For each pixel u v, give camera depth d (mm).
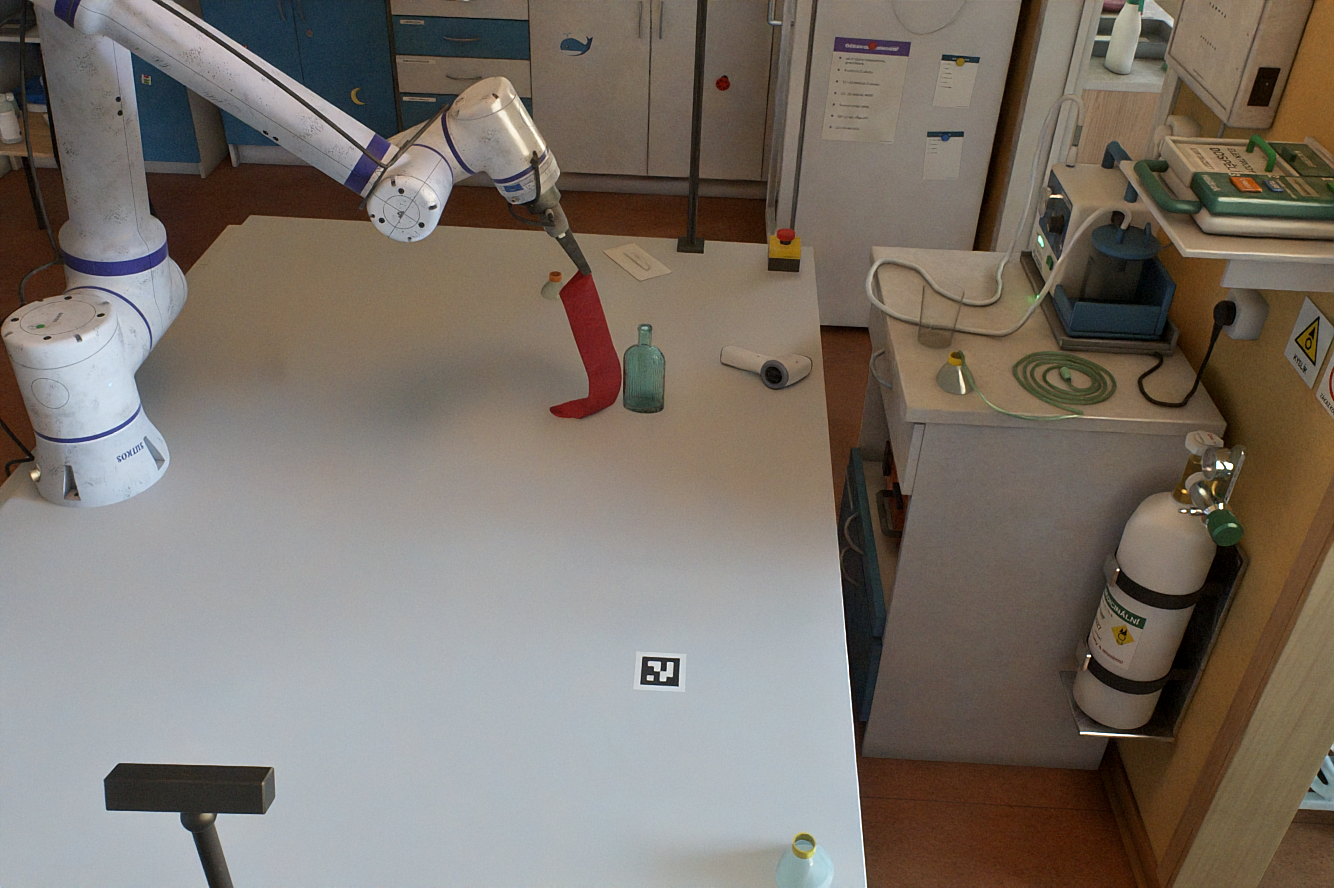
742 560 1765
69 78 1670
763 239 4328
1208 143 1678
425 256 2556
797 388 2161
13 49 4591
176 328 2277
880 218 3535
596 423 2051
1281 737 1819
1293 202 1504
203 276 2454
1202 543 1832
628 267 2533
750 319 2367
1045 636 2164
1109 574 1939
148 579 1697
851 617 2494
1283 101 1810
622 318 2356
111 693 1520
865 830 2236
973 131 3366
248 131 4635
